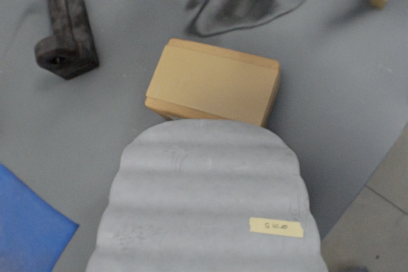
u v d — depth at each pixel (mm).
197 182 156
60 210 309
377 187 1056
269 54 288
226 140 185
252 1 299
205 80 247
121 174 160
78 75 325
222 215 141
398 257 1000
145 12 323
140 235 131
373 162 254
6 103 346
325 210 257
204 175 161
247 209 145
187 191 151
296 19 288
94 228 298
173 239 130
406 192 1030
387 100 259
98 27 333
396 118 255
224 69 245
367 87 265
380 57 266
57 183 314
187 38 308
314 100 273
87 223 300
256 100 236
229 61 246
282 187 154
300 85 278
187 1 315
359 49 271
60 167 316
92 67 319
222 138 186
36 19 356
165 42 312
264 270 118
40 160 323
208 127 192
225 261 122
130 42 321
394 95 258
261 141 185
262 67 239
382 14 271
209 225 136
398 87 258
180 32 311
